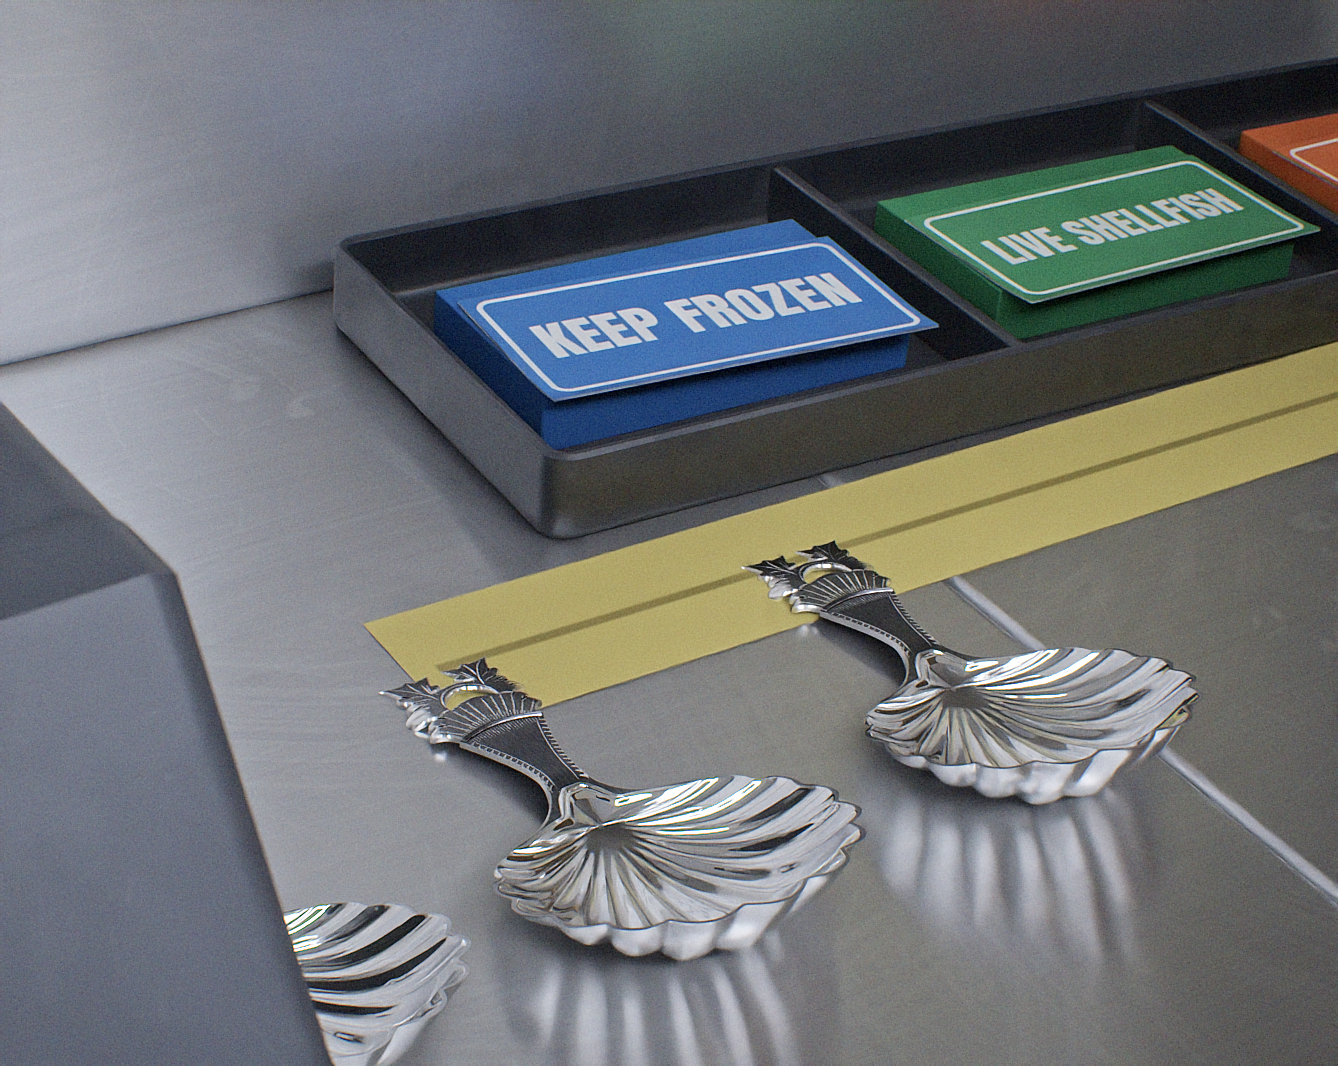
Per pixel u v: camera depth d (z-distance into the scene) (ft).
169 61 2.001
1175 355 2.164
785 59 2.341
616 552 1.915
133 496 1.924
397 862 1.618
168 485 1.940
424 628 1.819
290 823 1.640
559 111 2.233
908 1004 1.551
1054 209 2.285
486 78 2.174
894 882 1.641
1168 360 2.162
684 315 2.072
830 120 2.408
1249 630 1.901
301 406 2.046
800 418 1.976
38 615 0.644
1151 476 2.064
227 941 0.662
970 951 1.594
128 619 0.656
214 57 2.022
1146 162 2.394
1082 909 1.634
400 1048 1.416
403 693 1.752
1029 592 1.918
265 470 1.967
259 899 0.669
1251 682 1.848
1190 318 2.150
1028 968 1.585
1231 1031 1.552
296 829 1.635
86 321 2.078
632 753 1.726
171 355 2.094
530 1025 1.511
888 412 2.021
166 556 1.865
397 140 2.157
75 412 2.013
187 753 0.661
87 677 0.649
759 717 1.769
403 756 1.704
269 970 0.667
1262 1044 1.544
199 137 2.051
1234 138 2.584
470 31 2.142
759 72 2.333
